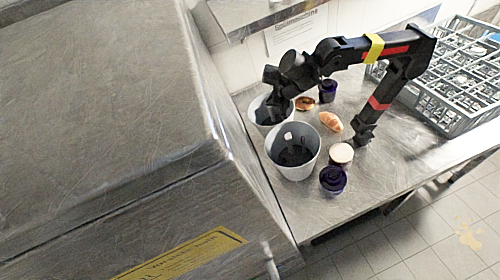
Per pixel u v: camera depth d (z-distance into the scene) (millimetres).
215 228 234
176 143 131
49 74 254
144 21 295
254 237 325
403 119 847
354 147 822
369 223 1405
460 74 912
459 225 1288
